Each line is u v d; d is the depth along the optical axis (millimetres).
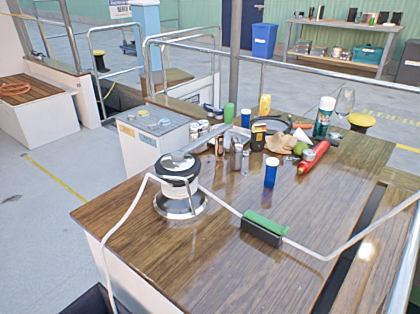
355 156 1185
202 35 2515
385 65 4609
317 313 1449
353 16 4729
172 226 852
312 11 4995
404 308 400
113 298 890
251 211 825
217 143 1101
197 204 873
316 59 5620
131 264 740
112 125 3245
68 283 1584
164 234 825
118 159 2654
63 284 1579
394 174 1418
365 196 970
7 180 2374
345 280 924
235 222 867
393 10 4565
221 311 636
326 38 5361
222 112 1894
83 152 2755
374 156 1185
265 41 5566
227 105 943
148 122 1948
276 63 1522
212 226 853
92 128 3149
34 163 2586
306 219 878
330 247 787
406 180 1376
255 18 6015
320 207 924
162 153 1877
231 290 679
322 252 773
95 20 9495
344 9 4974
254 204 935
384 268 961
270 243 789
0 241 1832
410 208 1210
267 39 5521
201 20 6914
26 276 1620
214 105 3118
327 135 1339
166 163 819
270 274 716
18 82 3066
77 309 898
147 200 949
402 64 4353
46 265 1682
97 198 956
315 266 736
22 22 3310
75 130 3084
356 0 4814
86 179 2393
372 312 835
